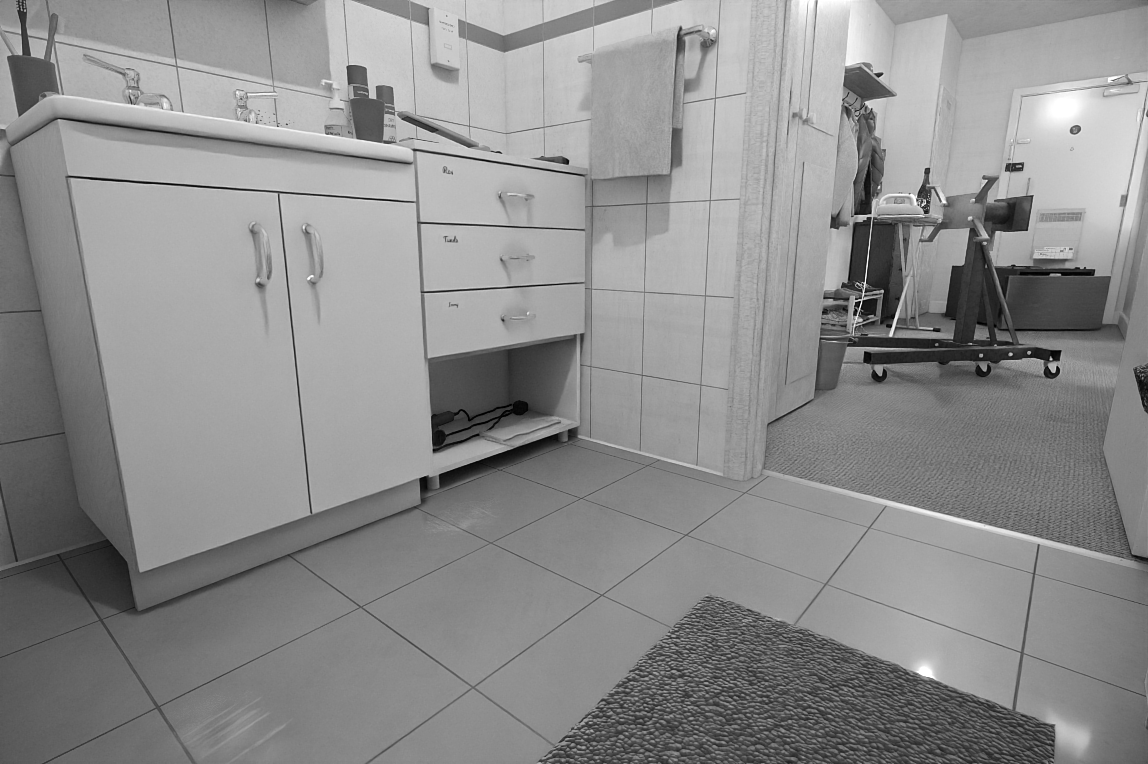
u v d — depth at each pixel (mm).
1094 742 766
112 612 1025
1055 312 4649
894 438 1998
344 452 1234
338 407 1209
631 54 1524
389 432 1311
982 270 2991
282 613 1025
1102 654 934
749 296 1520
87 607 1039
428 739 765
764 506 1464
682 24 1521
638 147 1551
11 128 1000
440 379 1885
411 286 1300
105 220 879
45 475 1191
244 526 1098
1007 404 2450
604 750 736
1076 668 902
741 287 1526
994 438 2005
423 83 1717
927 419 2225
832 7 2014
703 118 1527
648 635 973
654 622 1007
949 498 1517
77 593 1081
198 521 1037
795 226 2050
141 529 972
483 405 2043
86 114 837
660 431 1777
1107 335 4479
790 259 2058
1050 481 1633
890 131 5332
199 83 1296
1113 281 5124
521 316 1589
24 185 1049
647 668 882
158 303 945
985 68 5456
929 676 883
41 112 845
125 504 960
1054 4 4726
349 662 905
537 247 1657
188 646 939
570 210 1740
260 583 1116
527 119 1909
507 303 1599
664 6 1545
